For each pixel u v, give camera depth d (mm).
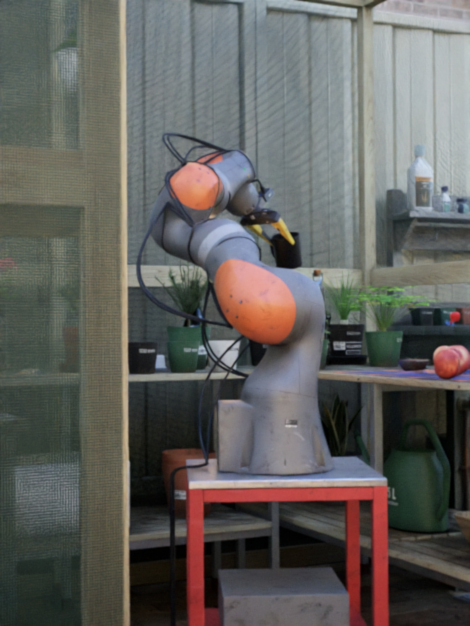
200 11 3784
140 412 3668
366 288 4001
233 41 3966
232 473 2355
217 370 3254
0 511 1539
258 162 3872
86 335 1549
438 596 3571
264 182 3881
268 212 3105
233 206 3075
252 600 2301
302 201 4080
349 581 2596
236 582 2422
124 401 1579
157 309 3841
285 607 2304
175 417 3854
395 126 3913
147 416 3824
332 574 2492
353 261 4207
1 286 1490
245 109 3968
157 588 3702
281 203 3910
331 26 4161
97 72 1564
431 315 4095
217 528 3194
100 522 1555
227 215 3949
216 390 3660
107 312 1565
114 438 1567
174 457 3346
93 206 1561
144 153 3690
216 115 3804
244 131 3850
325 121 3993
